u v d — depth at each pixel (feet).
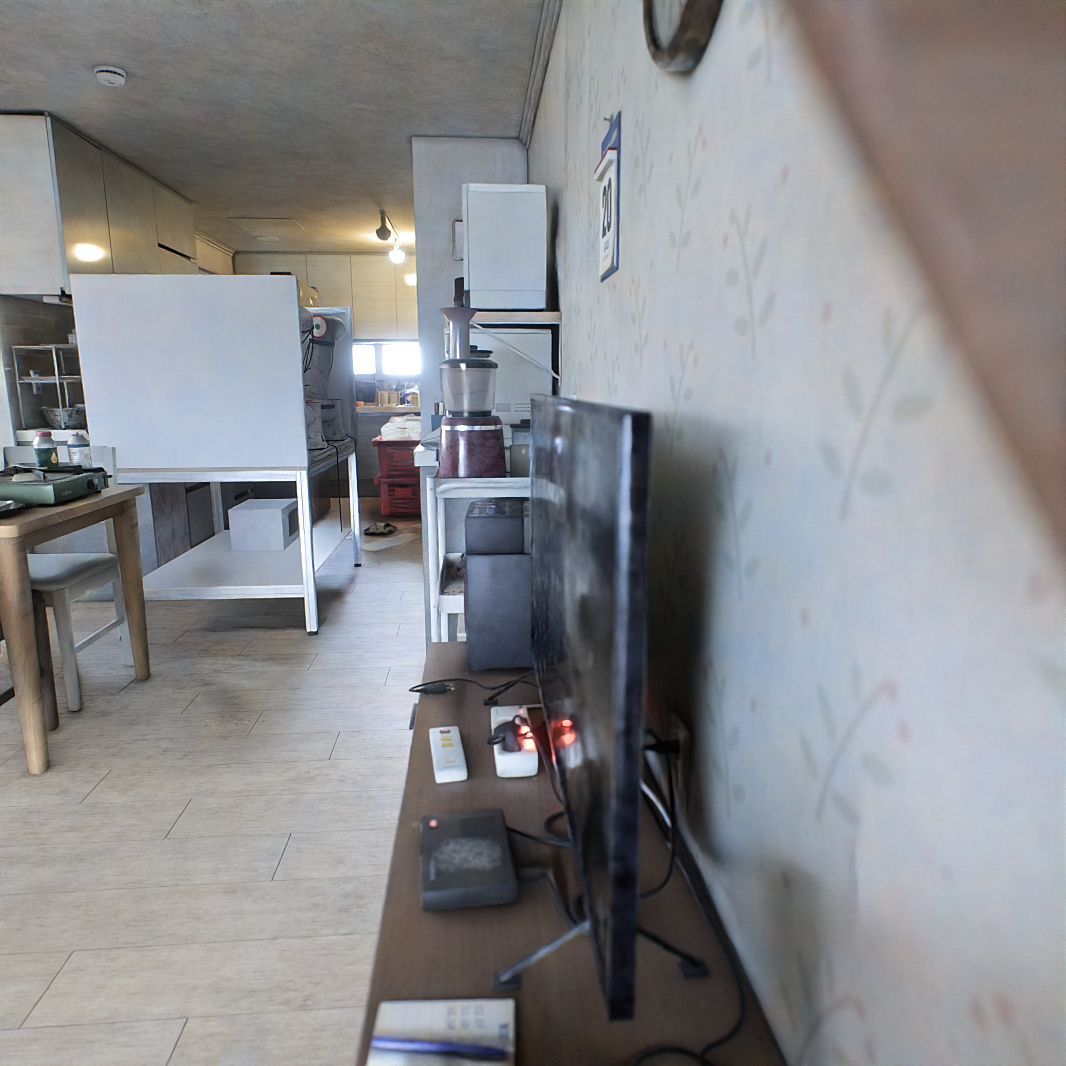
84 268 11.850
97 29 8.411
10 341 11.685
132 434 9.901
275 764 7.082
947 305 0.401
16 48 8.883
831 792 2.031
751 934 2.657
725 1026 2.468
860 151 0.389
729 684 2.843
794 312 2.210
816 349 2.073
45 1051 4.045
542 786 3.937
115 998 4.393
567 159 7.297
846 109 0.379
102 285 9.512
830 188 1.976
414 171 12.162
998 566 1.364
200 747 7.416
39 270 11.334
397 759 7.171
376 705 8.372
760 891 2.563
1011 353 0.380
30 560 8.727
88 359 9.676
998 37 0.346
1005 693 1.352
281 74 9.650
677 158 3.428
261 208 17.057
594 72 5.644
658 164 3.775
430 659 5.746
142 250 13.949
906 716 1.667
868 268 1.794
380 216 17.907
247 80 9.839
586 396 6.335
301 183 14.927
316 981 4.514
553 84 8.387
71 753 7.302
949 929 1.527
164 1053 4.031
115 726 7.875
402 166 13.770
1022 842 1.316
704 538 3.123
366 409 22.896
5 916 5.071
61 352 12.935
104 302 9.554
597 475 2.330
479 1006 2.530
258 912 5.103
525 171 12.296
